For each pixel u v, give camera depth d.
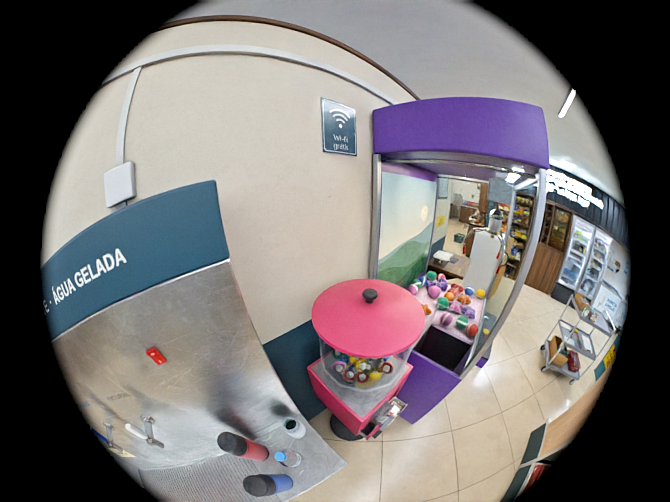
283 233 0.485
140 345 0.145
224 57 0.159
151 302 0.160
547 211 1.718
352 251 0.714
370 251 0.800
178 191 0.151
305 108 0.377
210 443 0.267
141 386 0.135
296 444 0.413
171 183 0.243
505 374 1.029
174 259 0.172
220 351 0.263
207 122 0.240
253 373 0.331
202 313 0.227
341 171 0.546
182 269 0.184
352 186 0.601
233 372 0.293
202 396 0.245
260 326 0.523
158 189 0.225
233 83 0.224
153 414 0.143
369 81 0.460
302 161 0.444
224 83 0.209
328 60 0.327
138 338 0.143
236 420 0.327
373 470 0.619
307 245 0.555
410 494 0.361
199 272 0.211
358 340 0.362
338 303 0.471
